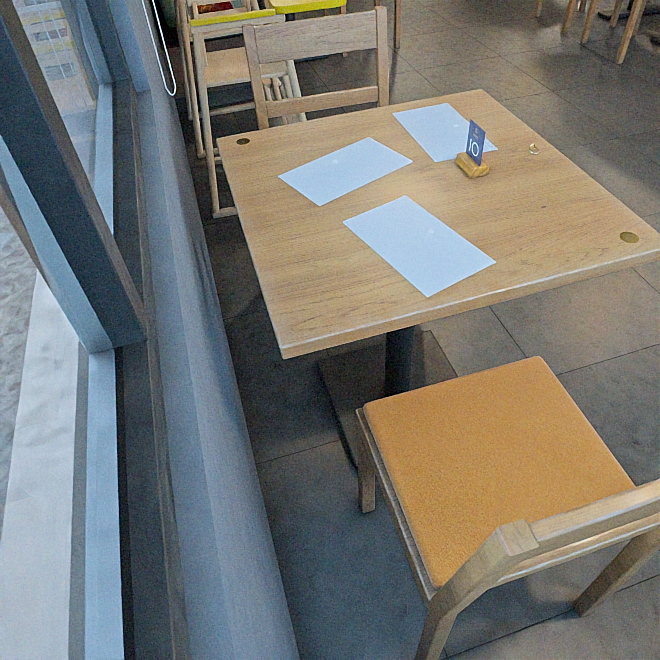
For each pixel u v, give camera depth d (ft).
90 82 2.352
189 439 1.641
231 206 7.768
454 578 2.092
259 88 5.090
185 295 2.354
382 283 2.833
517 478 3.000
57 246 1.408
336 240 3.110
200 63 6.210
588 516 1.553
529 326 5.827
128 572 1.206
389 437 3.233
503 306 6.060
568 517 1.553
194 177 8.398
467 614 3.892
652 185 7.575
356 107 9.802
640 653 3.640
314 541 4.336
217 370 3.141
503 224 3.130
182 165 5.747
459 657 3.702
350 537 4.343
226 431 2.661
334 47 5.028
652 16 12.544
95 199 1.476
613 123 8.902
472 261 2.916
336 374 5.395
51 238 1.276
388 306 2.711
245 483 3.021
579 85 9.998
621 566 3.148
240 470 2.905
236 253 6.999
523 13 13.048
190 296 2.597
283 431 5.080
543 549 1.686
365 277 2.873
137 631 1.138
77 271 1.480
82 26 2.499
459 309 2.754
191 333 2.193
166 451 1.569
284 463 4.844
